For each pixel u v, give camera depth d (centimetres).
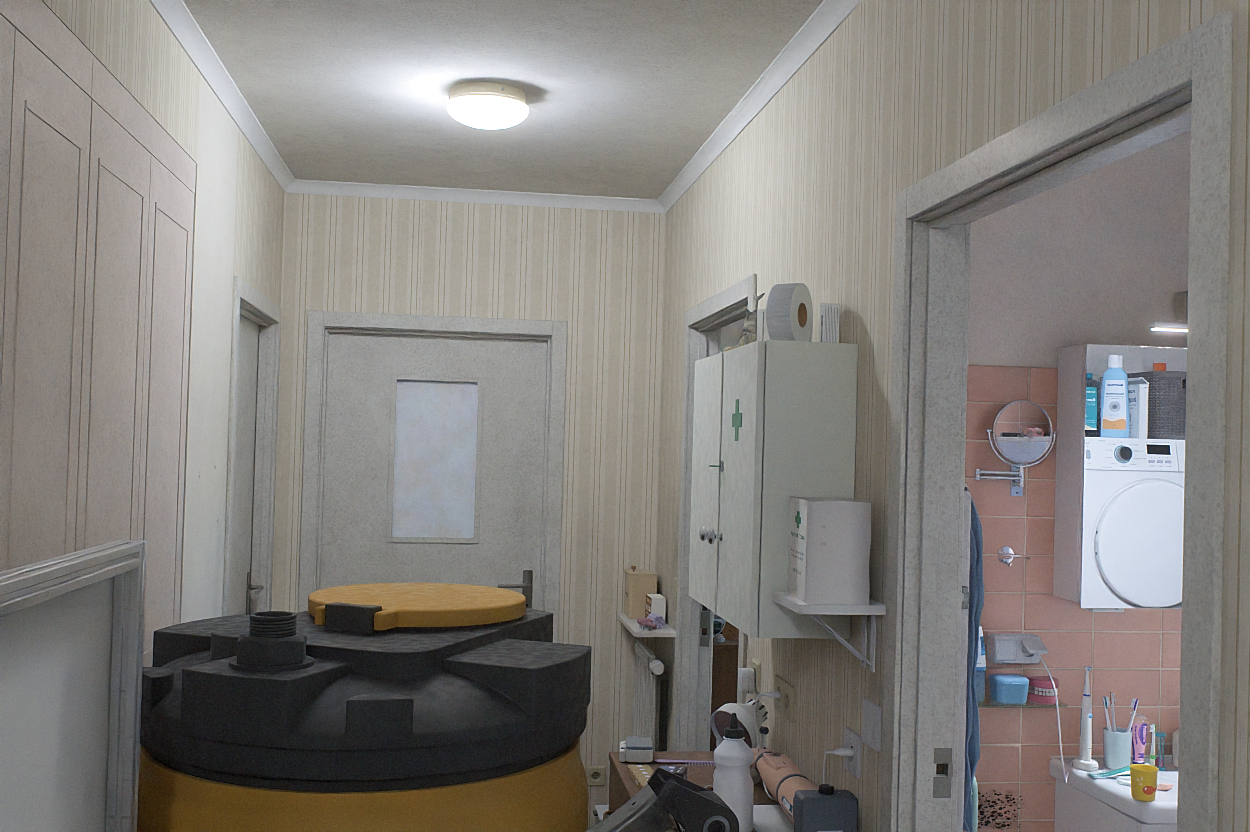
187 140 306.2
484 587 302.3
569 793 249.5
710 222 403.3
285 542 470.3
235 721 219.5
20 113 191.5
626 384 489.2
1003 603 332.0
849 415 248.4
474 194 479.8
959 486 222.1
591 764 485.1
